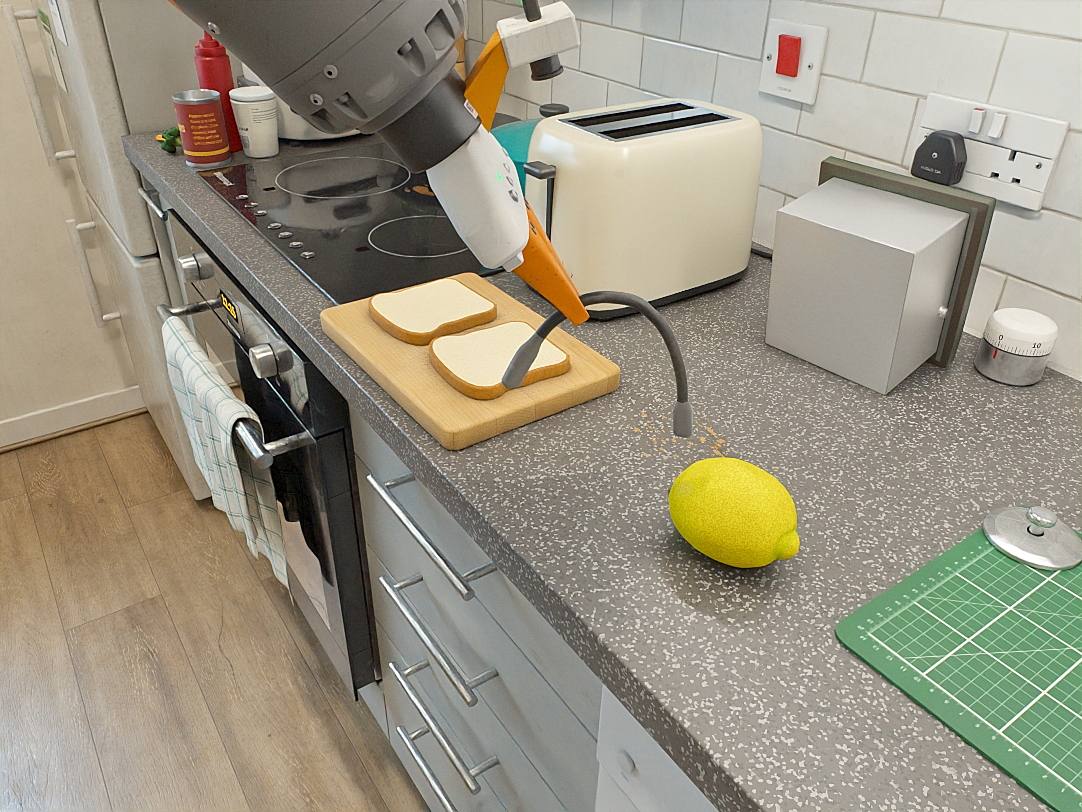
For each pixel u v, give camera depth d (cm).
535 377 77.1
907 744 48.3
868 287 76.2
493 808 98.2
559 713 73.8
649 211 87.8
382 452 93.5
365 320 87.6
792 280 82.4
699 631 55.3
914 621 56.0
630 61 124.3
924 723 49.5
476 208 39.8
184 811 139.7
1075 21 75.1
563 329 91.3
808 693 51.2
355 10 35.1
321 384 96.2
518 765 86.6
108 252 199.4
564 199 88.2
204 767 146.5
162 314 133.7
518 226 40.2
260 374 103.6
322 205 121.7
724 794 47.5
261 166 137.0
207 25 36.6
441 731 94.0
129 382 236.6
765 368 84.8
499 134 115.1
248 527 116.6
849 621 55.9
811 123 101.3
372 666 125.4
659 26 117.3
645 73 122.4
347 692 160.3
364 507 106.1
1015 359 81.0
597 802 69.1
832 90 97.6
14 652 167.2
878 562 61.1
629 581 59.1
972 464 71.5
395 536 98.8
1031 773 46.6
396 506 82.2
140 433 232.0
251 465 117.1
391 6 35.6
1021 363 81.0
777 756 47.5
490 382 74.9
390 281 99.8
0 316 210.3
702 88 114.1
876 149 95.1
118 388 235.6
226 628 173.2
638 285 91.8
